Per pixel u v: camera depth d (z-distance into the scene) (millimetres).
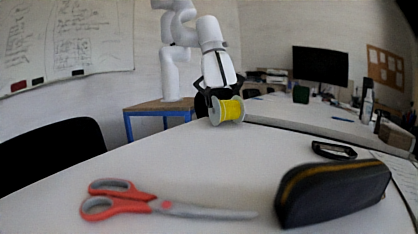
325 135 317
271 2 2136
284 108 585
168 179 200
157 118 1768
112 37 1060
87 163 239
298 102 792
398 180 74
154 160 253
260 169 210
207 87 412
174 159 254
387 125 163
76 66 898
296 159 226
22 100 591
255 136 342
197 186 185
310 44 2039
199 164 236
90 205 138
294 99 801
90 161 247
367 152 200
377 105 1173
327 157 213
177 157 261
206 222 130
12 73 442
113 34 1056
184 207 141
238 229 118
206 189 178
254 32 2745
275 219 121
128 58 1265
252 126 420
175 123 2025
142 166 234
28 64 543
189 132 387
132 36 1213
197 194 170
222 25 2384
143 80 1493
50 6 469
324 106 774
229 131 383
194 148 294
